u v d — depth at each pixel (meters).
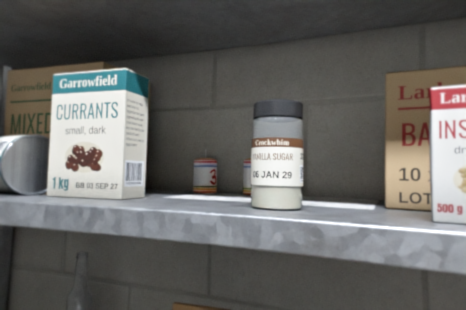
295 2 0.641
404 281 0.713
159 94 0.957
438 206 0.375
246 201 0.581
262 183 0.452
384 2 0.637
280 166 0.446
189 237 0.418
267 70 0.847
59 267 1.048
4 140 0.640
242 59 0.874
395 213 0.462
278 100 0.453
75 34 0.821
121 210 0.457
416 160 0.506
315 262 0.778
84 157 0.590
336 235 0.356
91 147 0.586
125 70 0.575
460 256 0.317
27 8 0.699
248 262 0.835
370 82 0.759
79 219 0.481
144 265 0.940
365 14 0.684
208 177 0.775
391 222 0.368
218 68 0.897
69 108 0.607
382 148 0.742
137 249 0.952
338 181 0.770
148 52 0.925
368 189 0.747
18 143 0.619
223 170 0.873
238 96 0.871
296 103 0.460
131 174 0.586
